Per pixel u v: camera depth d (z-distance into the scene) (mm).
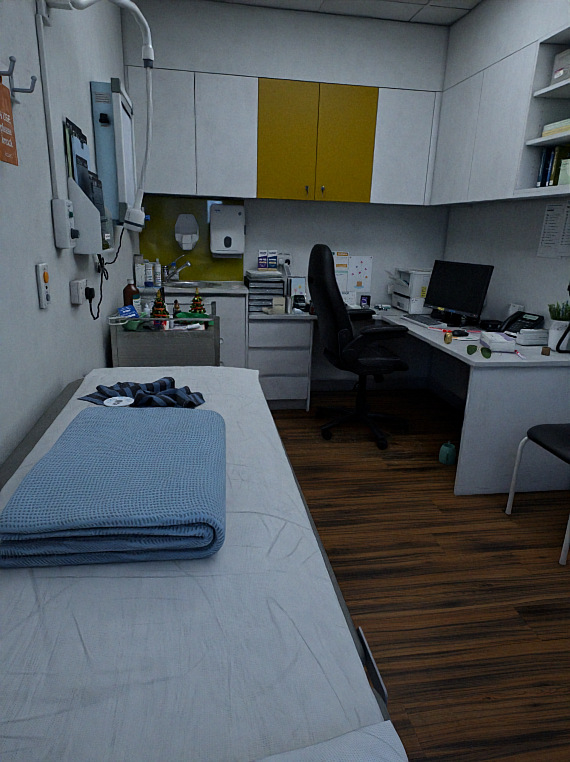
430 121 3530
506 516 2504
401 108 3475
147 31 1913
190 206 3756
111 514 670
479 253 3659
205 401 1323
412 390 4433
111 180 2232
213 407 1281
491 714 1477
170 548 685
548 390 2592
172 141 3303
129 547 676
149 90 1978
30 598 622
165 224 3763
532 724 1453
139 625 594
